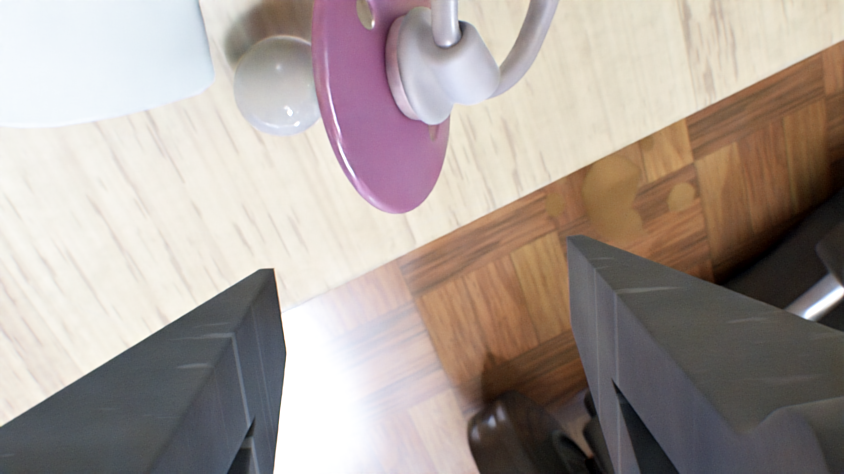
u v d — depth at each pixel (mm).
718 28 270
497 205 280
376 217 270
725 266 1615
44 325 258
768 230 1602
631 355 131
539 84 263
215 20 230
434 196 272
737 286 1606
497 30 252
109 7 212
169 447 111
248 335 140
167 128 240
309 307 1419
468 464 1681
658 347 121
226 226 258
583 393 1672
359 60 212
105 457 109
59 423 116
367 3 219
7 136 229
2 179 234
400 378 1537
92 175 240
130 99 226
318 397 1510
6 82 214
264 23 233
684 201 1517
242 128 246
